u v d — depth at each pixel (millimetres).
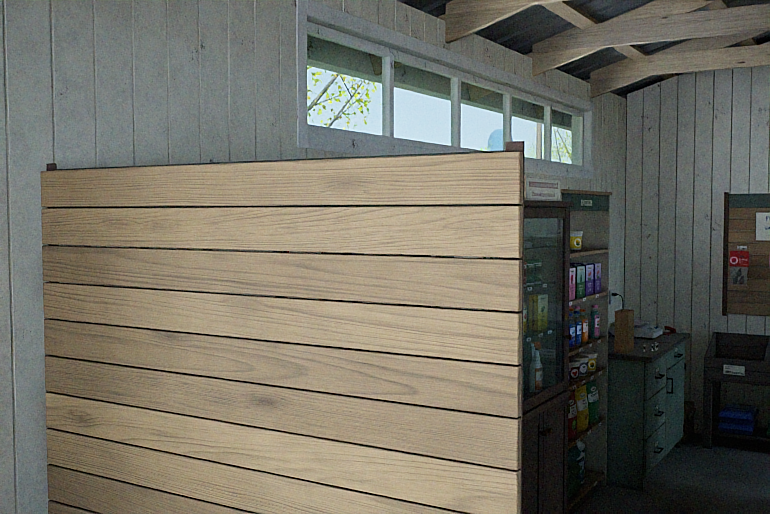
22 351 2174
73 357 2090
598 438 5580
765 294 6598
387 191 1595
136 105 2482
